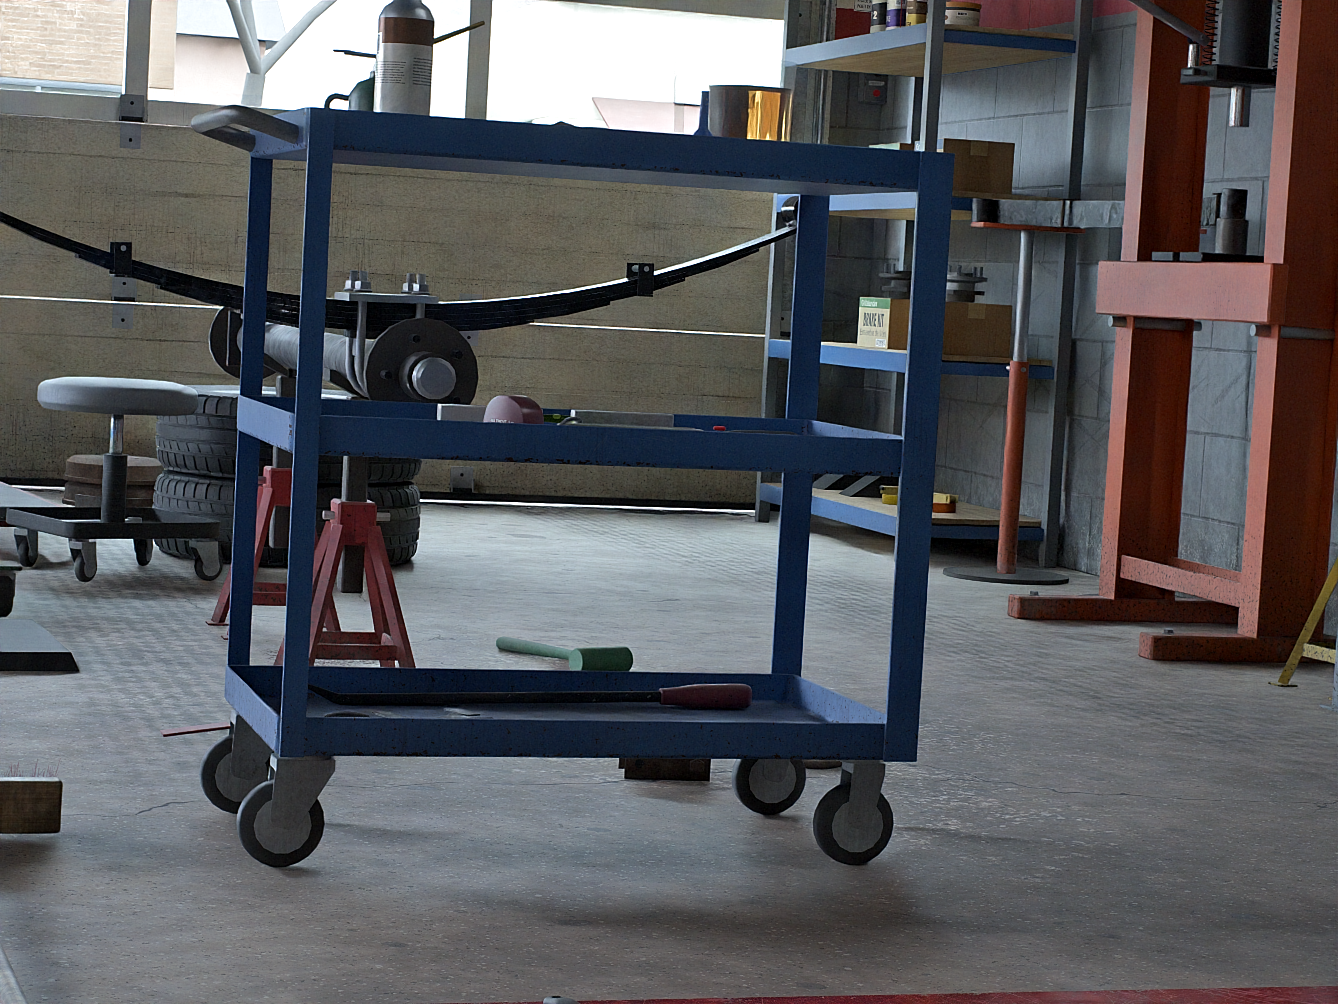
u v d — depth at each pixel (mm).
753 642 5702
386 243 8703
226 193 8549
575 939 3031
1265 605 5865
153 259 8505
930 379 3436
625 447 3342
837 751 3449
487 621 5802
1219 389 6934
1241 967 3076
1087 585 7286
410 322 4238
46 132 8387
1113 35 7560
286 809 3295
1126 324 6439
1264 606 5865
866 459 3428
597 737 3362
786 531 3853
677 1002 2781
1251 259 6031
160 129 8485
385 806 3727
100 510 6440
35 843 3368
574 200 8851
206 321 8564
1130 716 4952
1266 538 5853
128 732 4195
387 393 4237
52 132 8392
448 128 3252
